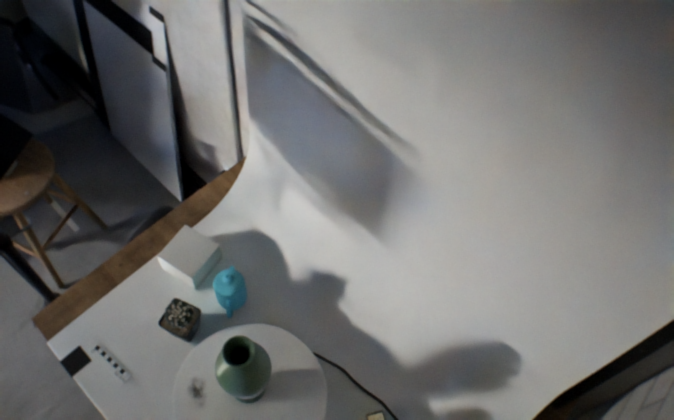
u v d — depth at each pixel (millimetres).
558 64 576
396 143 867
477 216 836
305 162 1118
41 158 1697
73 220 2099
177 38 1540
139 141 2156
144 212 2152
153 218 2058
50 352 1797
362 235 1133
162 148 2022
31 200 1611
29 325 1841
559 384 957
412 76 749
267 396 1020
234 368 861
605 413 1095
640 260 655
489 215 814
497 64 635
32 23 2625
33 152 1708
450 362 1097
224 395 1012
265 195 1266
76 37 2231
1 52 847
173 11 1455
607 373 910
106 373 1067
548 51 575
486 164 752
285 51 924
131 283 1184
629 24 491
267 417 997
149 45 1653
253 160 1262
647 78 511
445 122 759
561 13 536
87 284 1172
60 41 2454
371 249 1135
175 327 1051
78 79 2531
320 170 1094
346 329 1166
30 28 2680
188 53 1549
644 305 694
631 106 542
